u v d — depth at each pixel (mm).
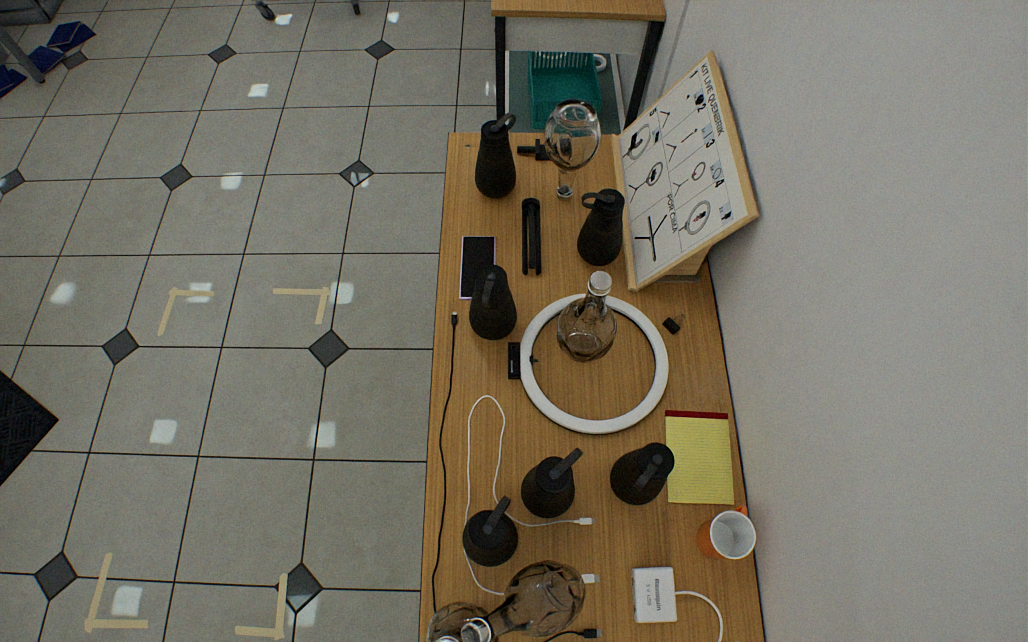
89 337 2000
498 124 1169
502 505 827
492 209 1313
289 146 2424
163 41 2731
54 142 2420
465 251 1251
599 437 1087
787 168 896
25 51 2697
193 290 2099
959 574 521
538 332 1164
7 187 2301
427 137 2460
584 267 1251
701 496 1036
